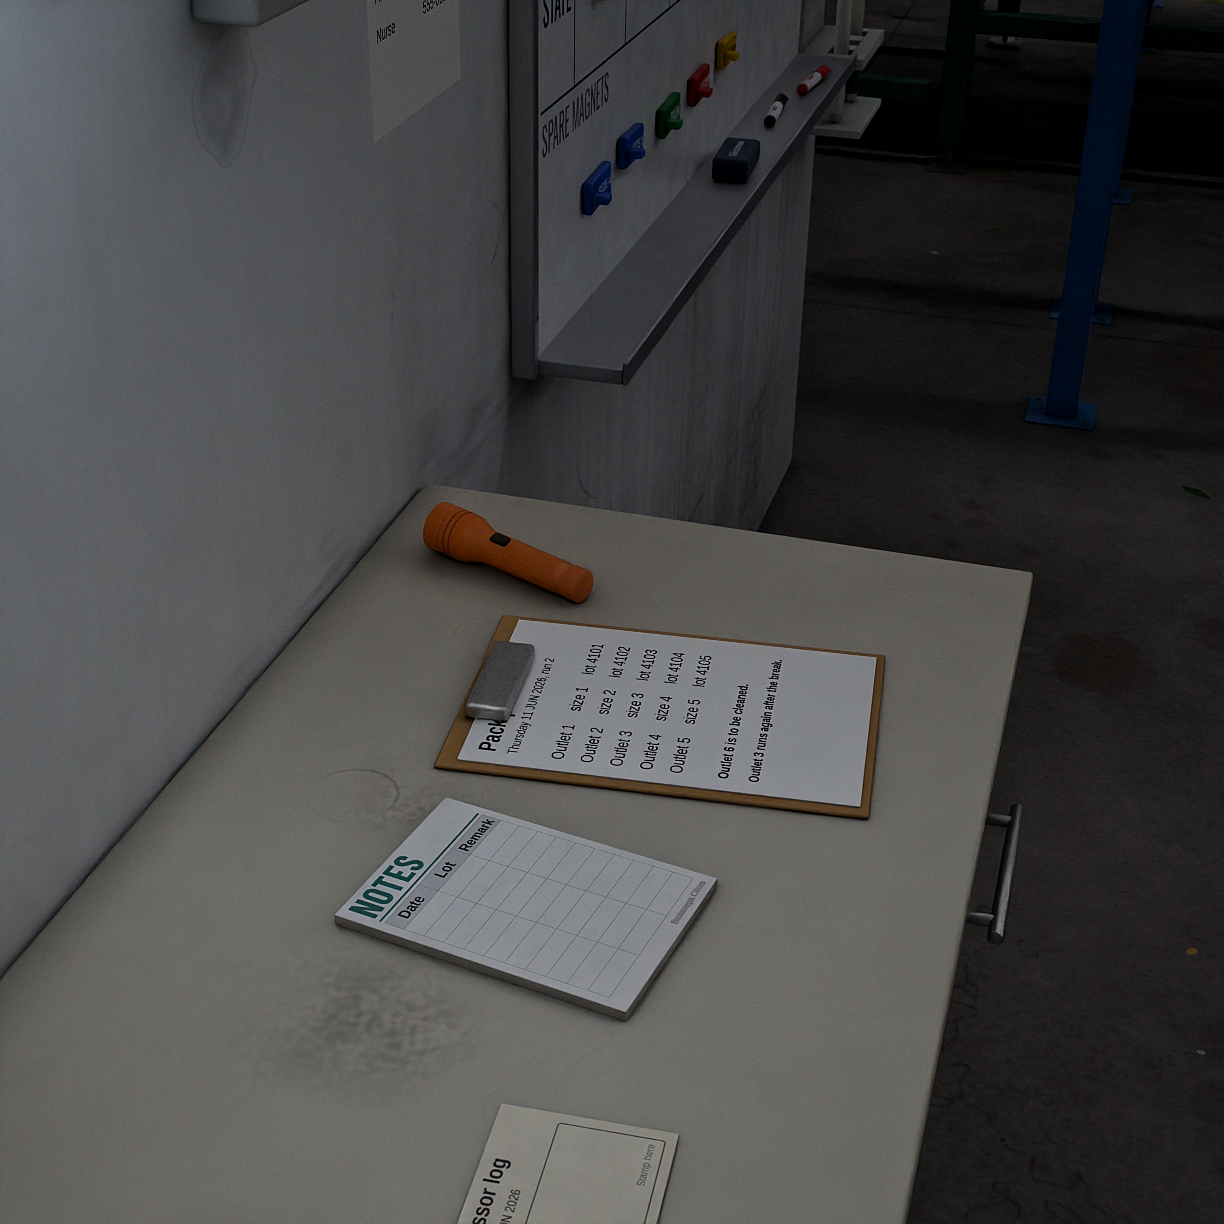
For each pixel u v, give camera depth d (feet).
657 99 7.750
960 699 4.896
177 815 4.404
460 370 6.153
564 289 6.878
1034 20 18.295
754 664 4.996
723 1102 3.630
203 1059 3.709
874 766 4.625
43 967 3.936
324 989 3.891
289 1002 3.855
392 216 5.382
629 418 8.466
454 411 6.158
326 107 4.836
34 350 3.698
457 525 5.422
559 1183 3.436
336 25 4.817
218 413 4.512
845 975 3.955
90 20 3.709
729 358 10.482
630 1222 3.360
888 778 4.581
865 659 5.027
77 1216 3.361
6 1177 3.437
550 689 4.872
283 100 4.590
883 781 4.570
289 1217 3.367
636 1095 3.643
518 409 6.832
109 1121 3.561
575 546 5.594
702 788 4.505
